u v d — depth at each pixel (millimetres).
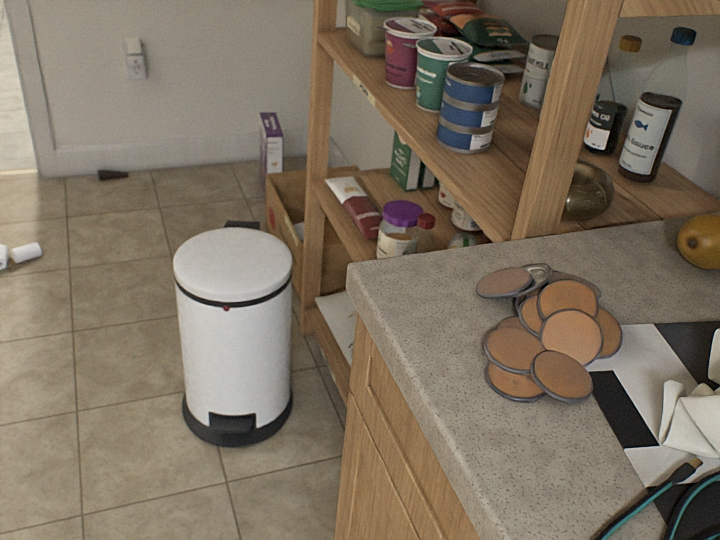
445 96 1084
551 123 777
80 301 2075
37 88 2434
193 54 2558
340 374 1775
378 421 780
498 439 573
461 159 1089
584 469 556
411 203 1436
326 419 1784
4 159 2711
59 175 2636
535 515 518
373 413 793
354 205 1604
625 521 515
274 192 2284
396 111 1218
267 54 2650
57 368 1851
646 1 722
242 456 1670
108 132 2617
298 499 1587
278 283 1523
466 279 749
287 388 1760
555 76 759
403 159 1707
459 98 1061
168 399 1795
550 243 820
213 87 2653
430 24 1292
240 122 2769
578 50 728
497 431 580
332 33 1529
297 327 2059
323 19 1519
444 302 714
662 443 575
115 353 1913
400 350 651
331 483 1629
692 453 575
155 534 1489
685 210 1015
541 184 817
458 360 646
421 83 1205
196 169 2768
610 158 1135
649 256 814
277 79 2719
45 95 2468
